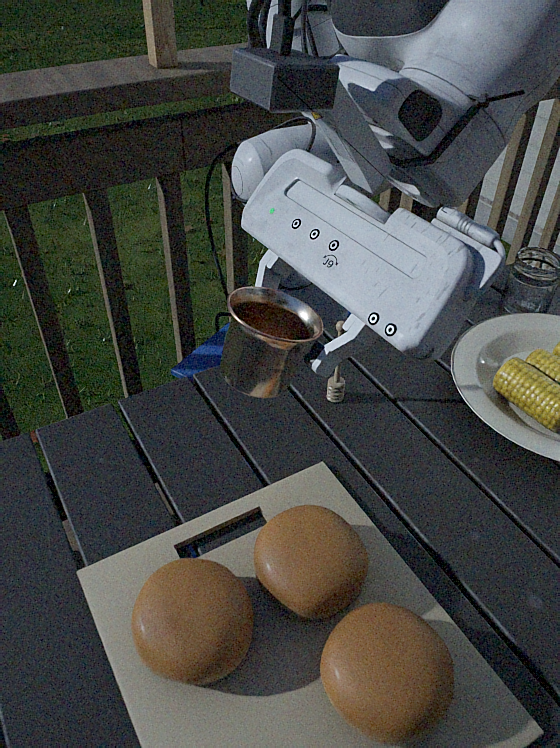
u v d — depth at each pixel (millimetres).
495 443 655
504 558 547
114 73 849
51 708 444
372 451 643
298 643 478
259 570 494
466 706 443
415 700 405
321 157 752
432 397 708
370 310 375
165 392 707
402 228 377
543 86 373
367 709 406
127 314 1103
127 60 904
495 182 2702
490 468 628
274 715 437
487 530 570
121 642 475
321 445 649
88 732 432
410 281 364
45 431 656
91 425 665
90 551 546
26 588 517
